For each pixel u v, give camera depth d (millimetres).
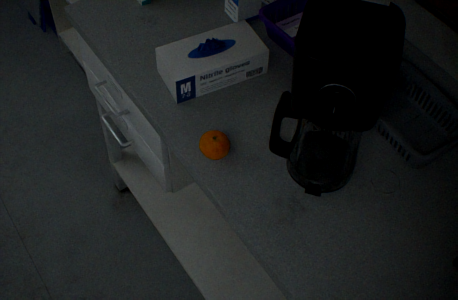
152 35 1495
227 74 1329
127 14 1557
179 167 1475
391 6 903
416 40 1267
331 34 892
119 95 1494
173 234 1948
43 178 2383
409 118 1259
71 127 2542
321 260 1070
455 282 1013
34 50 2877
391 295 1013
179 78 1286
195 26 1505
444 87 1226
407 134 1232
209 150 1202
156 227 1980
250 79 1372
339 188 1144
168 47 1352
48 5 2658
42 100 2658
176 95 1317
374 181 1167
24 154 2470
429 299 999
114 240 2179
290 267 1067
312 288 1037
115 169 2183
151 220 2002
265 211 1146
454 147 1126
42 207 2295
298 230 1113
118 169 2133
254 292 1795
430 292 1007
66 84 2709
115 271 2099
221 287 1815
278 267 1069
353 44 875
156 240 2165
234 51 1327
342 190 1161
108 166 2395
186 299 2010
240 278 1829
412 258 1053
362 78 855
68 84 2708
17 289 2082
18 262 2151
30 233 2225
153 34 1498
